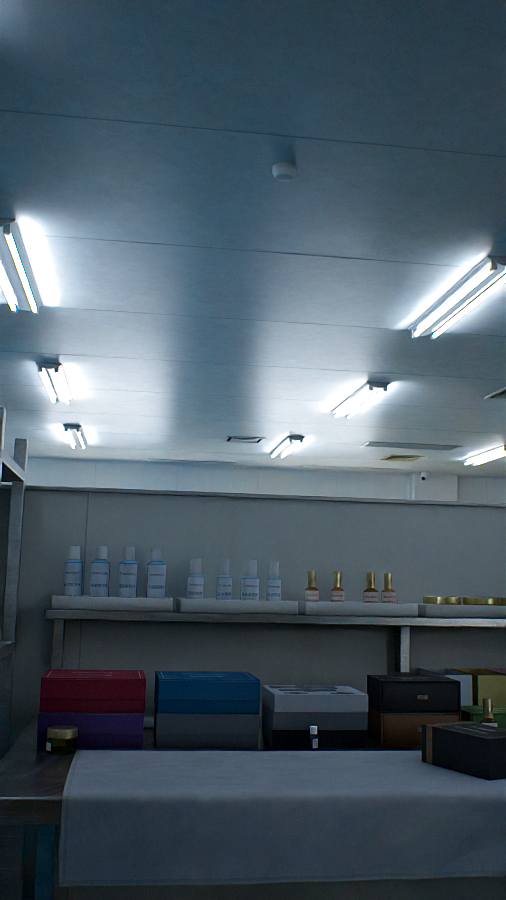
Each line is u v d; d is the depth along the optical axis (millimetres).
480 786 1394
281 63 2770
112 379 7231
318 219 3958
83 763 1497
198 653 2105
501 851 1332
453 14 2506
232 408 8313
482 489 12847
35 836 1991
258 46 2684
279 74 2831
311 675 2134
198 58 2754
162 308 5312
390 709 1759
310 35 2623
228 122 3138
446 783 1411
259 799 1301
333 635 2156
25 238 4262
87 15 2553
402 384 7151
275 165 3440
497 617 2030
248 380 7147
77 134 3247
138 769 1461
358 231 4081
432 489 12545
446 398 7637
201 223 4035
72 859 1250
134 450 11162
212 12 2527
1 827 1285
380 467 12184
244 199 3770
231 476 12371
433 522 2237
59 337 6007
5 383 7477
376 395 7316
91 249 4386
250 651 2123
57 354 6465
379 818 1317
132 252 4413
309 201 3773
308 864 1293
